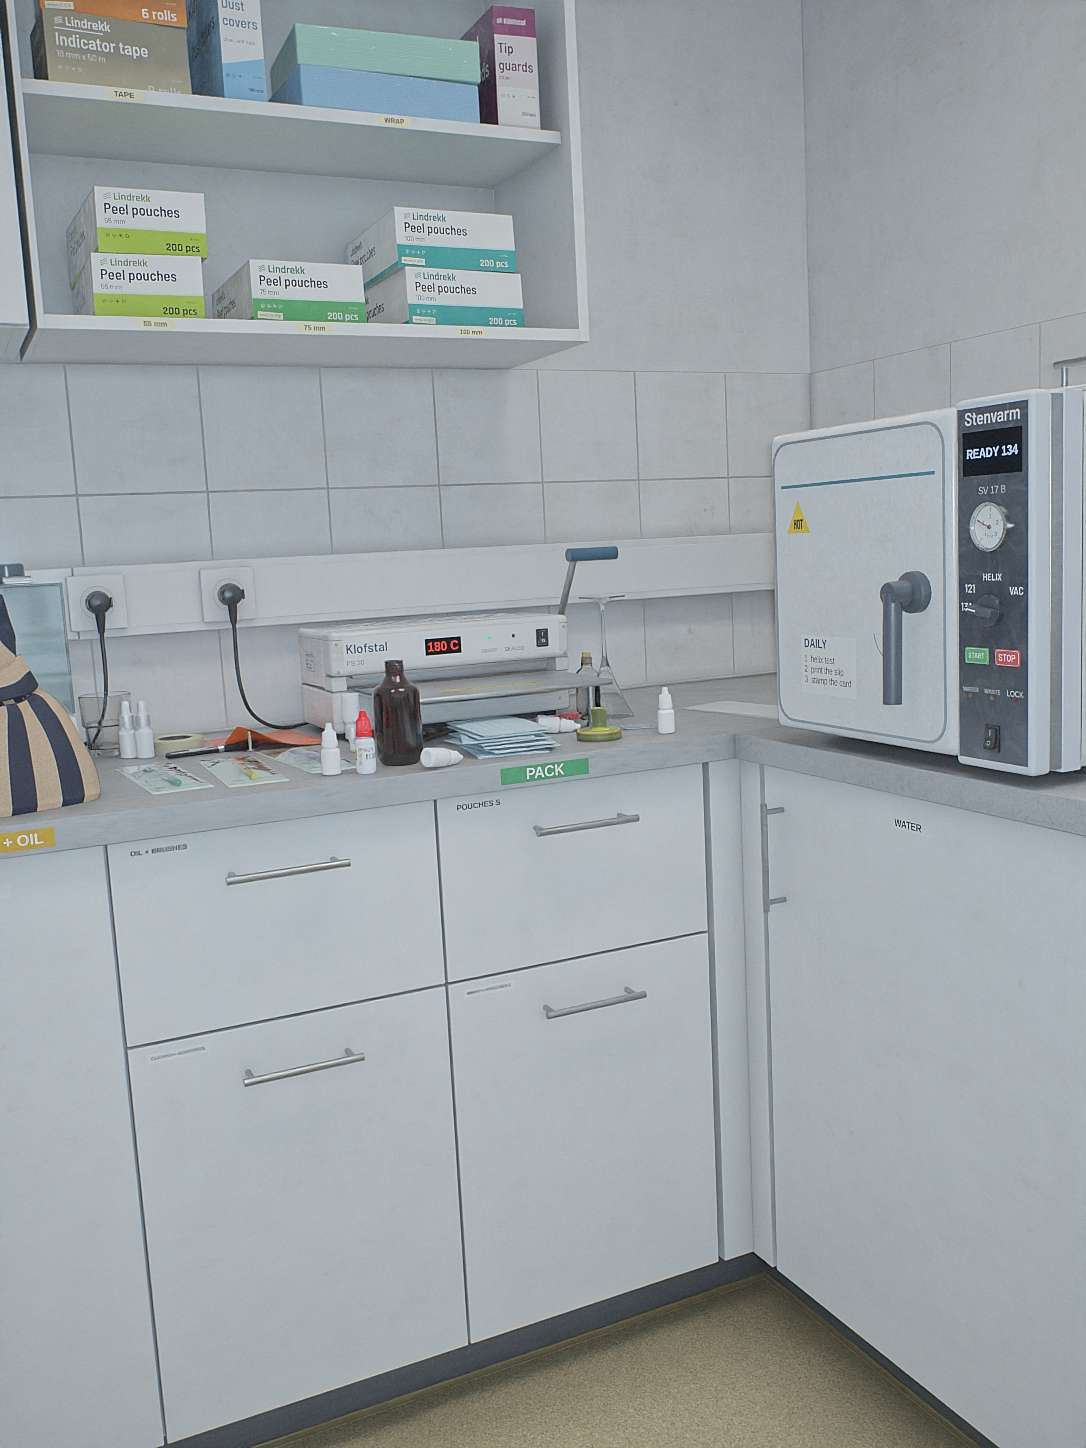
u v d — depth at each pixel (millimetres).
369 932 1662
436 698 1816
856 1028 1701
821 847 1728
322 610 2146
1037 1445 1477
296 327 1829
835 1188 1780
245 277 1834
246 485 2118
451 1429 1769
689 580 2450
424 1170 1731
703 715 2049
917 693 1496
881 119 2332
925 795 1505
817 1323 1966
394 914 1674
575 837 1779
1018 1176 1461
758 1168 1952
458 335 1934
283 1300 1662
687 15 2388
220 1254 1619
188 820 1526
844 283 2469
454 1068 1735
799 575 1673
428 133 1924
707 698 2262
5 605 1526
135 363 2021
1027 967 1416
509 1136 1782
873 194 2371
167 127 1838
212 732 2130
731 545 2483
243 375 2098
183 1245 1597
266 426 2123
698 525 2503
